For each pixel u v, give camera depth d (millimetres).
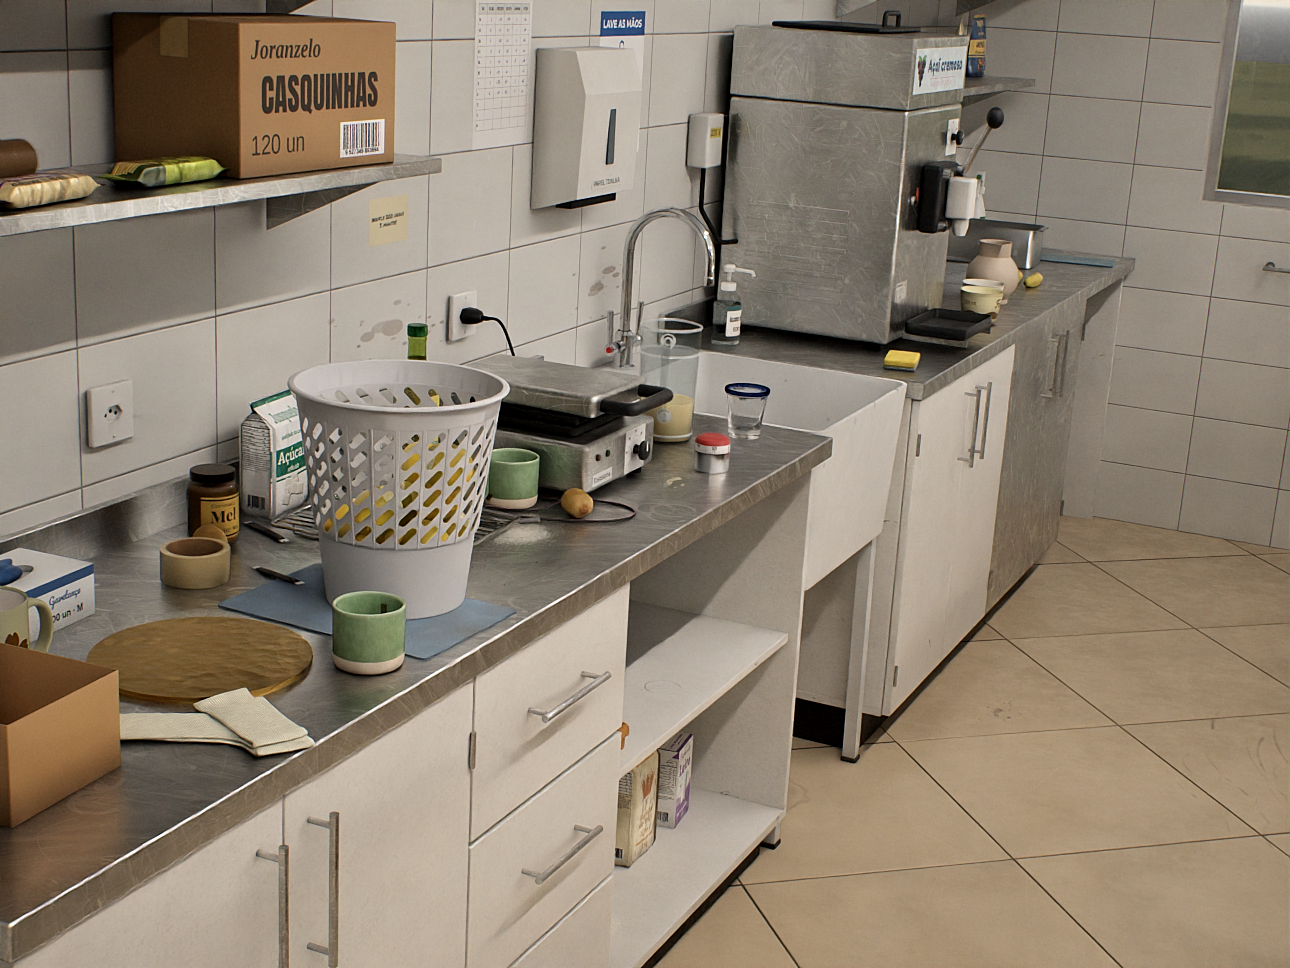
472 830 2444
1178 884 3762
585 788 2756
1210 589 5625
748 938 3460
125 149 2491
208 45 2384
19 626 2071
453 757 2361
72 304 2508
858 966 3383
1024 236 5646
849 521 3835
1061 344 5081
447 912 2419
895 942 3475
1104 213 6074
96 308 2552
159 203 2225
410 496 2460
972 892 3681
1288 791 4230
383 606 2299
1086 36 5969
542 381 3050
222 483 2678
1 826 1817
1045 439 5288
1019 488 5089
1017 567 5238
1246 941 3551
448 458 2351
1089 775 4255
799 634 3622
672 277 4300
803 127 4257
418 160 2741
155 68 2435
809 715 4343
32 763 1826
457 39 3279
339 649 2241
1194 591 5598
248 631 2341
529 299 3685
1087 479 6256
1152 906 3666
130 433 2635
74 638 2307
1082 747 4409
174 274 2690
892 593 4180
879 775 4192
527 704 2530
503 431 3025
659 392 3060
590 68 3544
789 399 4143
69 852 1774
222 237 2775
